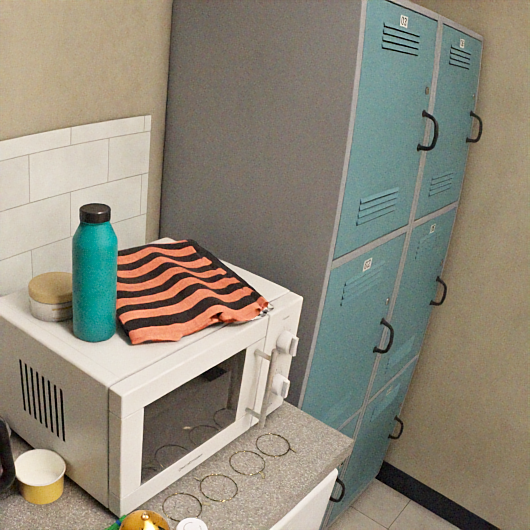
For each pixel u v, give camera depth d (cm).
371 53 93.4
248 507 105.0
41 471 108.6
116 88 114.2
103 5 100.6
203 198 130.5
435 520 222.4
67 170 115.4
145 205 136.3
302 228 115.8
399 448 228.8
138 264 111.0
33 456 106.8
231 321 100.2
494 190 161.1
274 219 119.7
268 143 112.6
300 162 109.5
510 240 164.0
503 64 138.1
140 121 122.6
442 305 192.5
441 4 142.1
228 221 128.4
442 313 193.7
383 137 110.6
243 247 128.4
